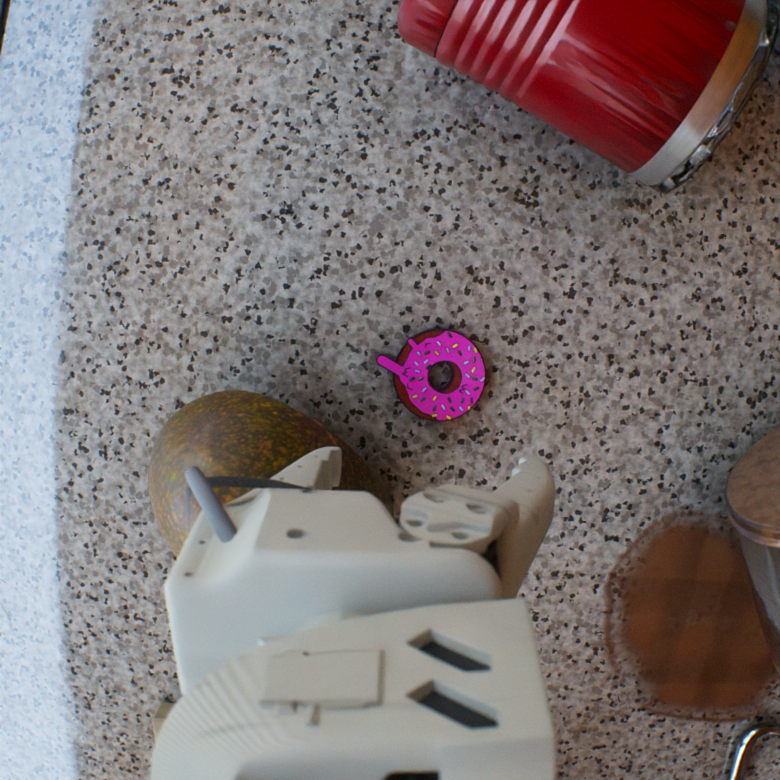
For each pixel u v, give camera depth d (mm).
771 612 270
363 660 126
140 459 331
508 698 115
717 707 346
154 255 316
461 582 145
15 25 299
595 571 335
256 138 307
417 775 109
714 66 216
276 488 191
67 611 346
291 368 323
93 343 323
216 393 285
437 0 229
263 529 152
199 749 113
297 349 321
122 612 345
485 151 305
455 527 157
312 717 113
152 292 319
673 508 329
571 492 329
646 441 324
